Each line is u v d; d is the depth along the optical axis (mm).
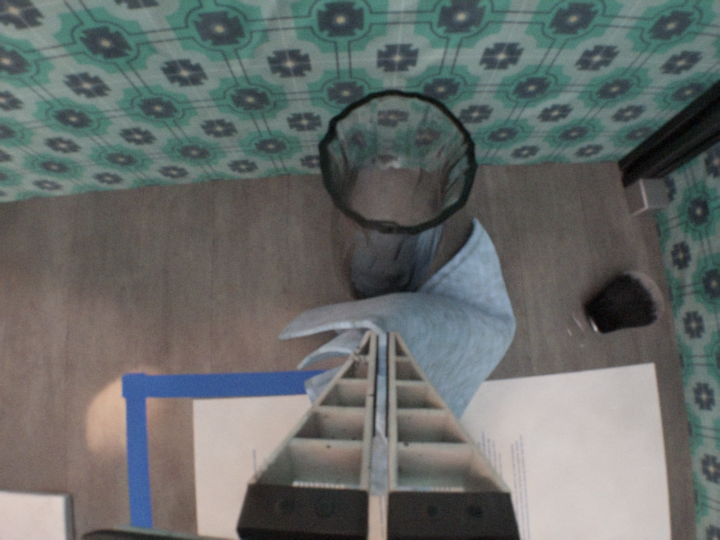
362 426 132
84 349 350
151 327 356
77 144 295
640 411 347
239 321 358
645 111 302
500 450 339
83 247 369
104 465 331
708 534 310
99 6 177
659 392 351
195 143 314
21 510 309
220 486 330
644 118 313
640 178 364
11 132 266
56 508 311
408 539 94
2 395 340
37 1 167
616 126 325
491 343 310
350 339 206
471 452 116
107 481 329
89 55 208
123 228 373
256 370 350
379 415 215
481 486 114
